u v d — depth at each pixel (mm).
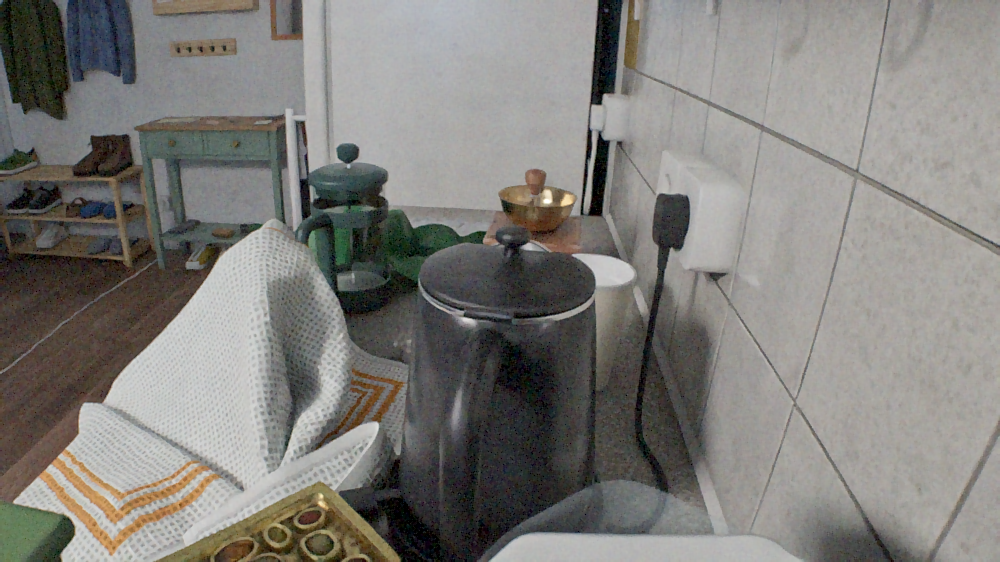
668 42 754
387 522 452
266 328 492
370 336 748
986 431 192
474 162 1269
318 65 1206
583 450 407
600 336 617
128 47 2871
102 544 393
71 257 3223
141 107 3069
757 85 447
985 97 199
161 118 3028
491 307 348
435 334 371
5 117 3120
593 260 666
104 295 2786
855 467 280
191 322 562
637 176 944
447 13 1151
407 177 1291
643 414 617
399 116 1240
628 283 597
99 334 2430
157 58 2957
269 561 329
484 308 345
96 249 3120
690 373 595
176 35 2904
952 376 214
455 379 307
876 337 274
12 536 168
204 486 452
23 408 1901
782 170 399
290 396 521
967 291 209
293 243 575
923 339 236
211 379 529
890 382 258
